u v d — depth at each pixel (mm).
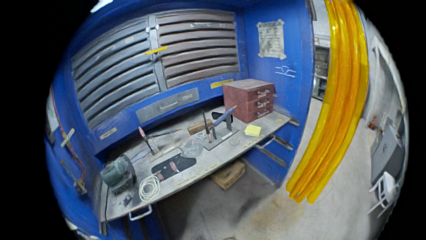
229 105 848
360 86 1681
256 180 1392
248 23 633
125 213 298
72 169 159
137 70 467
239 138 656
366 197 574
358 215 478
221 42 677
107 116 444
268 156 1139
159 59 509
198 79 732
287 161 978
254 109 731
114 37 253
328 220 698
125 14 192
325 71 2917
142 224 577
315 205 923
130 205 334
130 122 556
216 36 635
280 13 402
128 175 384
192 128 714
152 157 577
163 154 594
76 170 192
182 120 916
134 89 509
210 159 551
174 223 976
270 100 784
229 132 694
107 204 298
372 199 458
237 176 1383
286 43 526
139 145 701
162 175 481
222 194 1287
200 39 621
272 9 416
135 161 566
